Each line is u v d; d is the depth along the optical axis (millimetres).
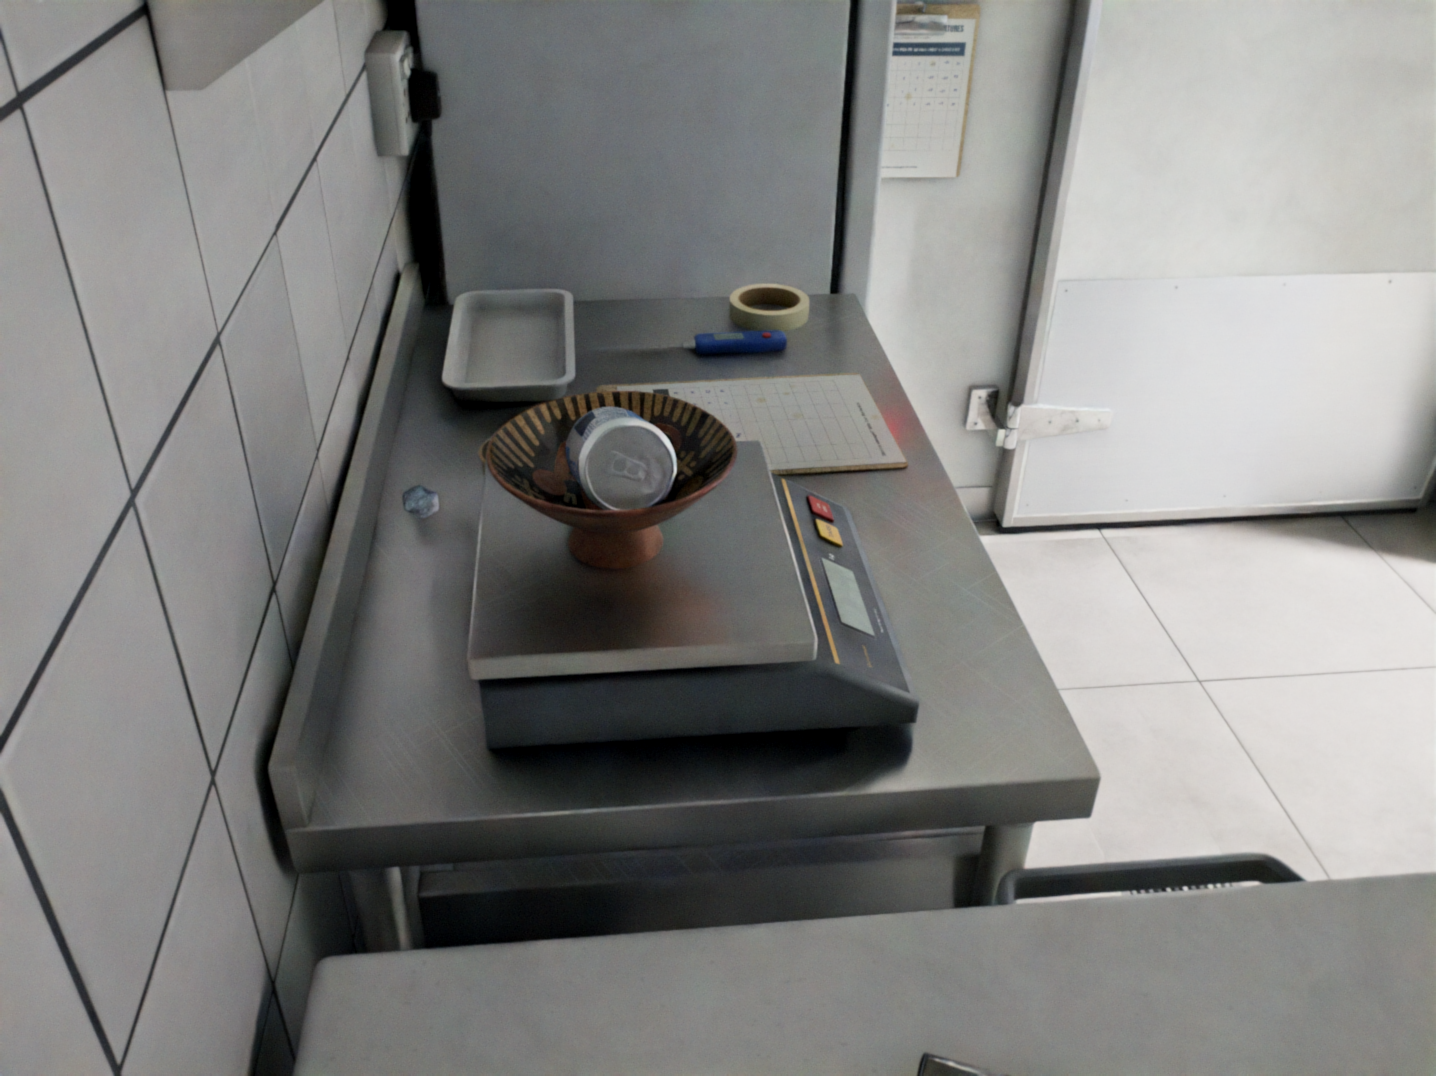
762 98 1650
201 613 751
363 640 1057
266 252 952
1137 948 870
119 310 641
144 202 686
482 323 1599
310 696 906
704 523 1024
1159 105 2327
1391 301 2610
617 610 923
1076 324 2562
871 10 1603
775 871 1058
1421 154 2436
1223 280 2541
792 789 918
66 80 588
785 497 1124
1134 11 2227
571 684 903
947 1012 825
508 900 1042
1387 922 893
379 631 1068
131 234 663
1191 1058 799
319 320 1127
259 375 911
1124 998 836
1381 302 2609
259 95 948
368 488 1176
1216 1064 796
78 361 586
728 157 1689
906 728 975
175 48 716
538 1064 789
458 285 1749
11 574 509
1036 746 961
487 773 927
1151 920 891
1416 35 2305
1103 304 2543
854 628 990
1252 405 2717
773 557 984
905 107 2348
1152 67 2286
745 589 947
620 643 890
